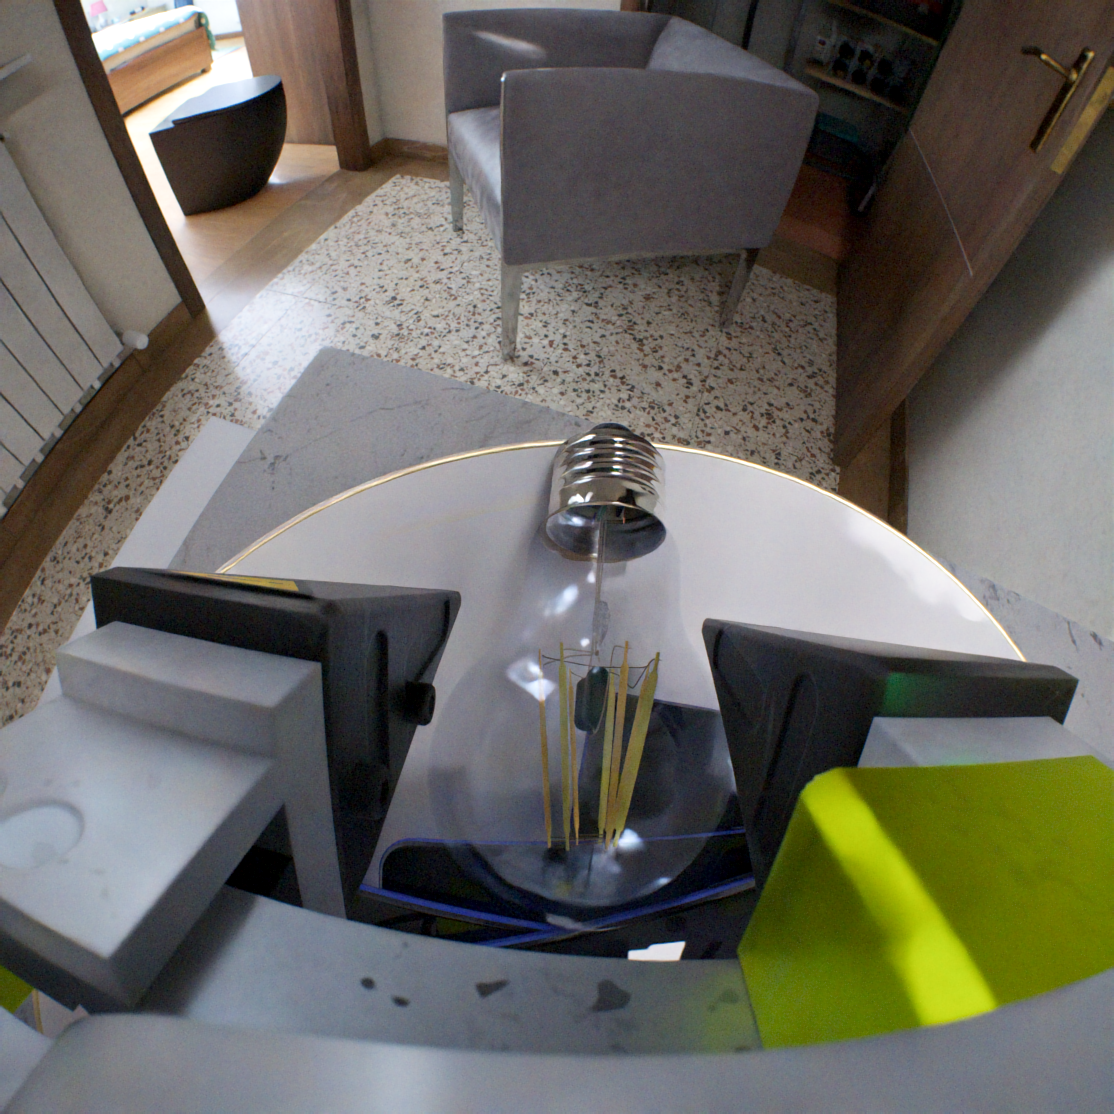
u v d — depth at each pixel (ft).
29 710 2.913
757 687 0.229
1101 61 1.069
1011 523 2.412
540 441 0.449
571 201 3.190
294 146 6.409
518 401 0.703
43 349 2.905
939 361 3.800
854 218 6.301
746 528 0.473
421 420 0.682
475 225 5.380
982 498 2.770
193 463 0.650
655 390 4.419
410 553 0.452
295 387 0.699
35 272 2.558
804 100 2.731
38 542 3.486
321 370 0.714
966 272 2.451
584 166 2.964
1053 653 0.591
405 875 0.365
